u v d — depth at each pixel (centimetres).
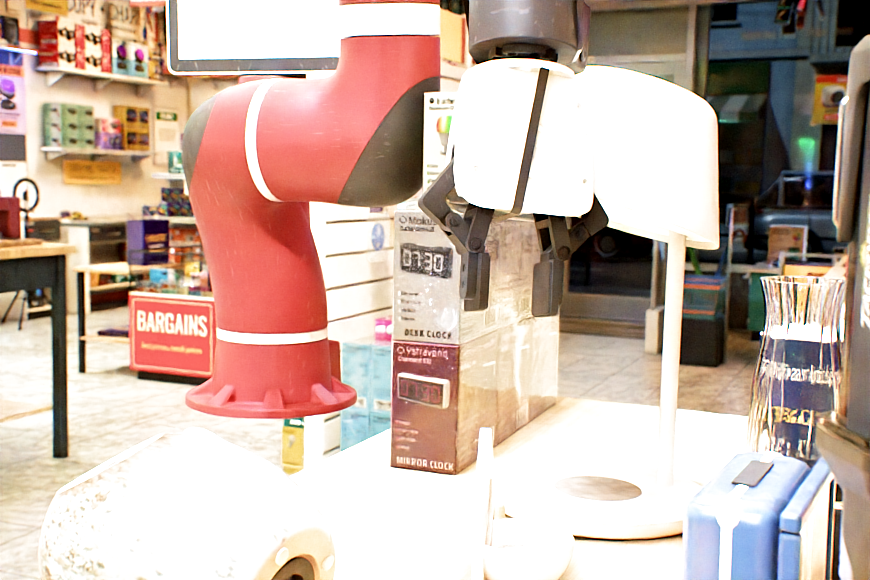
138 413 529.8
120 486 58.1
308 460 322.3
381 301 354.0
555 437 117.1
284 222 125.6
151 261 646.9
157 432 492.2
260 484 58.4
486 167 73.3
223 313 127.8
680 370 675.2
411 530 85.8
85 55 893.6
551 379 131.5
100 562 56.5
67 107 881.9
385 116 109.6
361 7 108.4
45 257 433.2
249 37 126.7
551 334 130.4
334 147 111.1
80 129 896.8
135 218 927.7
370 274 345.5
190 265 643.8
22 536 353.4
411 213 100.6
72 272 879.0
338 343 135.4
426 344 101.3
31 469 430.5
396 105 109.6
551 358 131.0
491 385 109.8
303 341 127.4
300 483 98.1
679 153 82.5
